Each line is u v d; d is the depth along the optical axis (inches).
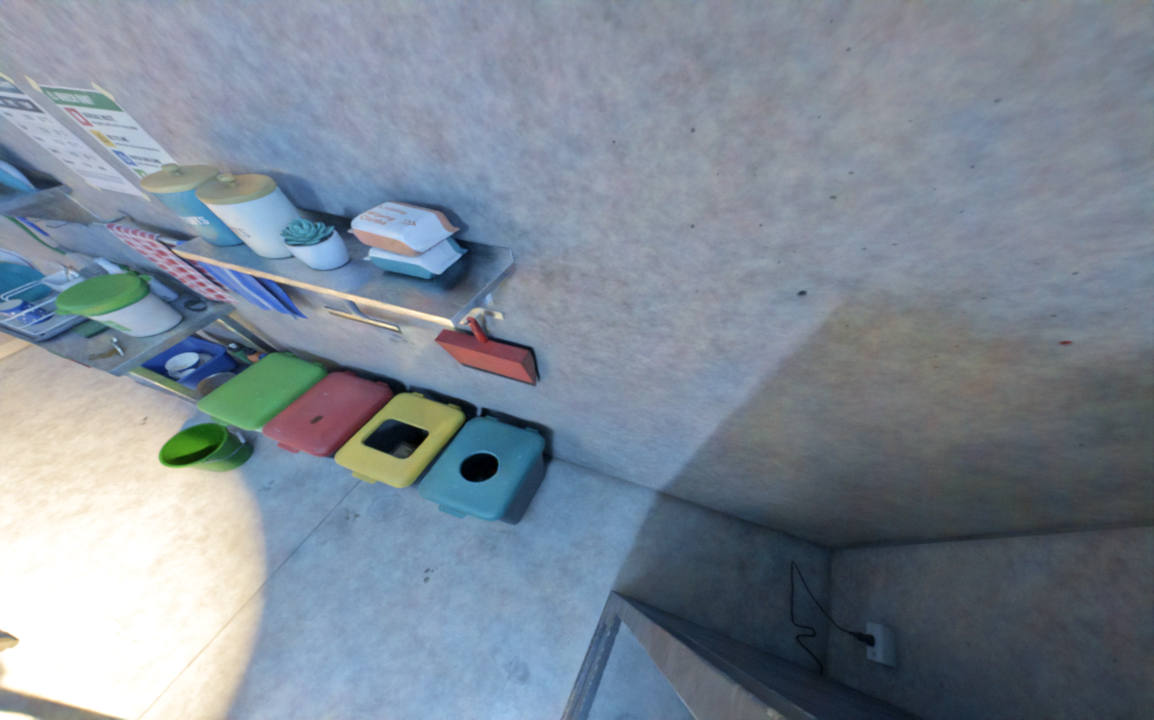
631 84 15.43
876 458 34.32
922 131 13.60
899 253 17.65
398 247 23.10
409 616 59.18
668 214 20.01
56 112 31.15
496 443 55.07
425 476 52.12
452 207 25.04
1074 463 25.96
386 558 64.80
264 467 76.27
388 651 56.26
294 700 52.68
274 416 60.54
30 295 60.07
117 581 62.72
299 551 65.64
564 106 17.07
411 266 24.88
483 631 57.82
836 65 12.88
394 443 64.95
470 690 53.26
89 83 26.67
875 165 14.98
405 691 53.24
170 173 26.18
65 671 54.96
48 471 76.00
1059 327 18.10
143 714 51.82
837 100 13.66
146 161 32.87
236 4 18.15
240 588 61.92
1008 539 38.00
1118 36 10.45
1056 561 33.32
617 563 64.03
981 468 30.15
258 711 51.95
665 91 15.23
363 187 26.31
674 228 20.63
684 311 26.10
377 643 56.92
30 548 66.27
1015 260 16.22
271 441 80.26
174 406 86.55
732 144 16.07
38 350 98.91
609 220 21.64
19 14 23.35
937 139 13.65
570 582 62.18
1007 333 19.29
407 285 25.77
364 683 53.84
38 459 77.80
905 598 46.77
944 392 24.35
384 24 16.66
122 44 22.63
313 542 66.62
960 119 12.99
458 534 67.36
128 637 57.62
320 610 59.79
